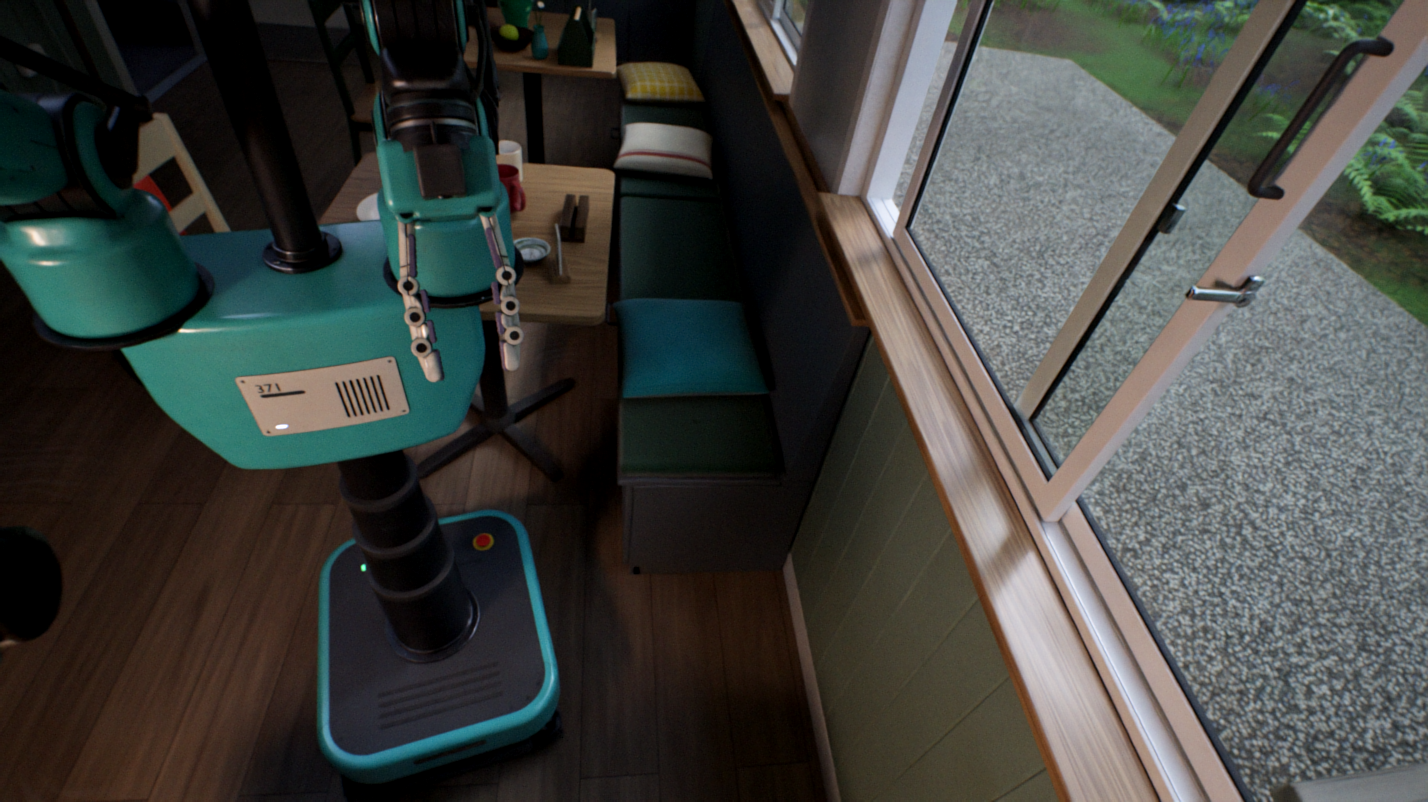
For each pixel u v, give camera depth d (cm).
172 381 74.1
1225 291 59.4
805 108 179.1
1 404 193.8
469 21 49.0
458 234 72.7
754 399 174.4
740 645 174.5
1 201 51.1
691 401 170.6
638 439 159.1
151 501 178.8
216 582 165.6
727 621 178.9
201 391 75.5
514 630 144.0
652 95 299.0
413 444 92.2
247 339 71.9
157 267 66.0
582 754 150.2
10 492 174.2
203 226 270.2
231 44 61.6
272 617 161.6
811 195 160.9
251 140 67.9
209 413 78.0
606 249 162.3
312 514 183.6
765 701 164.8
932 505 105.1
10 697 139.9
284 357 75.0
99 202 59.8
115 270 62.6
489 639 141.7
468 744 128.8
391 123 47.6
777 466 160.4
